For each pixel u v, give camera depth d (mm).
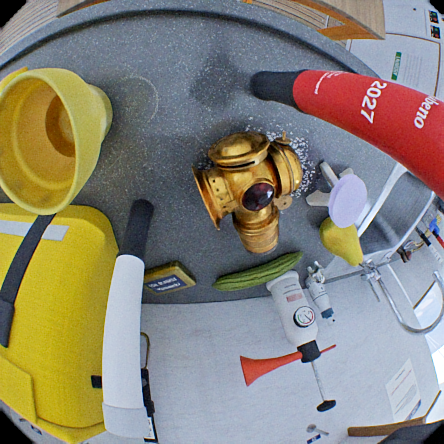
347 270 513
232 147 137
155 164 183
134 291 126
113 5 50
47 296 95
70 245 142
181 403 231
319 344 373
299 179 161
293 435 176
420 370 219
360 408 199
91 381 88
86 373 87
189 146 178
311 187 246
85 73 97
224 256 314
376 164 236
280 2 475
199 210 237
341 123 60
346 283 550
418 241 670
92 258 160
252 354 346
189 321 387
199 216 244
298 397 260
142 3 60
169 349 323
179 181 203
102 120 103
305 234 319
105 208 204
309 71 71
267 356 345
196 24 95
